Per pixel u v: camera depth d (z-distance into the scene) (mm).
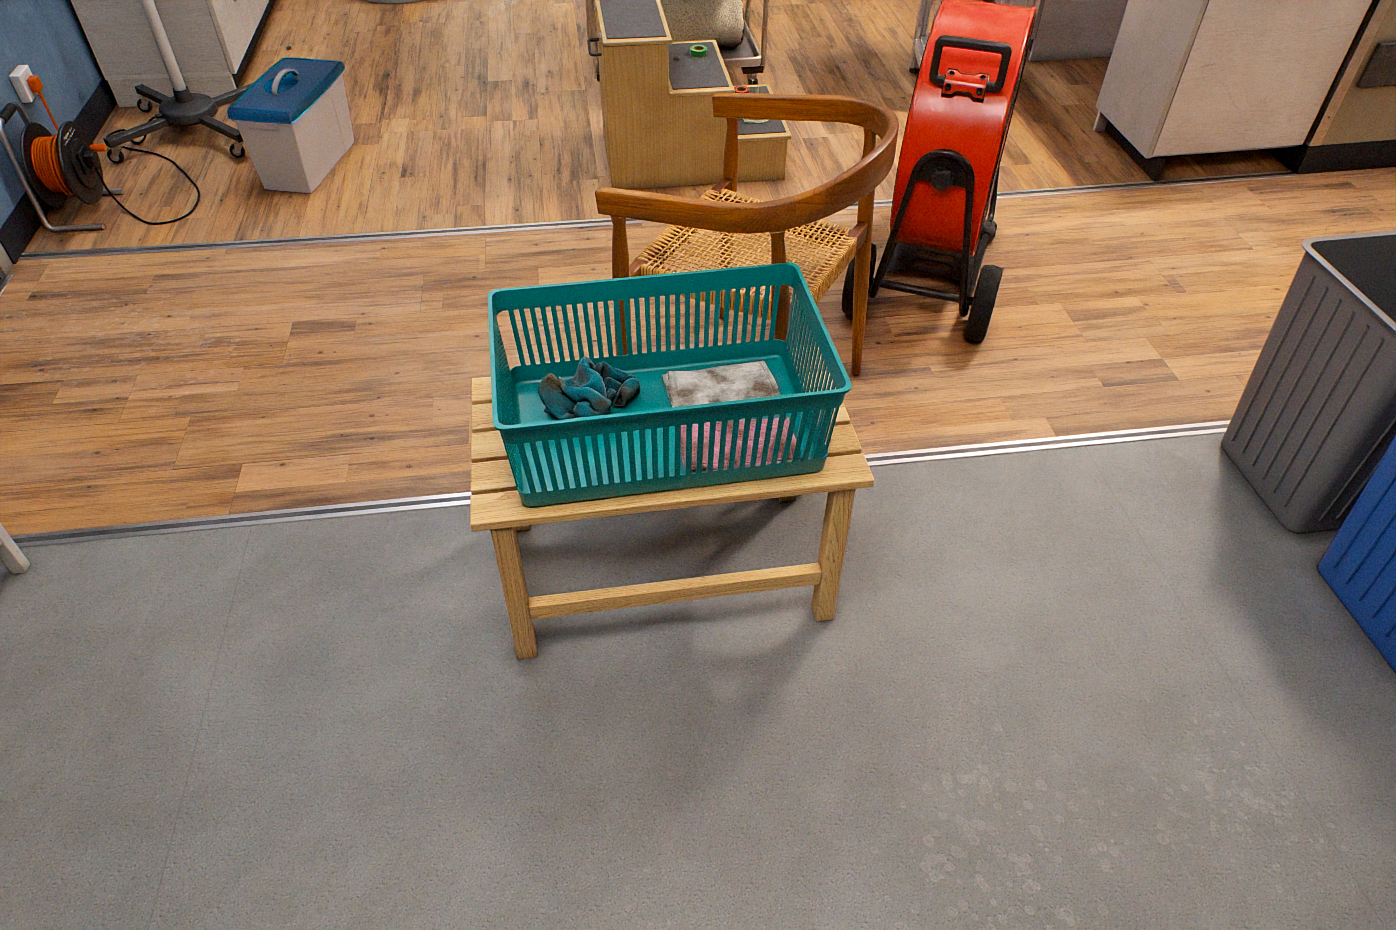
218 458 2384
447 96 3831
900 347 2725
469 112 3735
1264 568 2170
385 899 1641
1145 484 2352
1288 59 3150
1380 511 1965
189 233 3102
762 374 1941
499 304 1821
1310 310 2084
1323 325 2053
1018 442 2449
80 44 3523
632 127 3183
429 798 1767
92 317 2782
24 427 2455
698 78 3191
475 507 1704
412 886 1656
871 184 1954
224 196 3267
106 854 1694
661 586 1913
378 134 3597
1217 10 3001
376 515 2256
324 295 2873
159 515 2250
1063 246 3102
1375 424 1986
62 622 2036
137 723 1872
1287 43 3111
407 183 3346
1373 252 2126
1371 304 1918
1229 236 3149
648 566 2155
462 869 1677
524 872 1674
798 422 1865
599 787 1784
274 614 2054
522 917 1622
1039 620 2062
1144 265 3027
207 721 1875
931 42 2446
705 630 2034
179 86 3441
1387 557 1955
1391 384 1912
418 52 4126
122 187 3298
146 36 3564
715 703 1911
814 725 1879
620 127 3177
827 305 2865
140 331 2739
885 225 3185
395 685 1934
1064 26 4035
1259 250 3091
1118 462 2405
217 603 2073
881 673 1964
